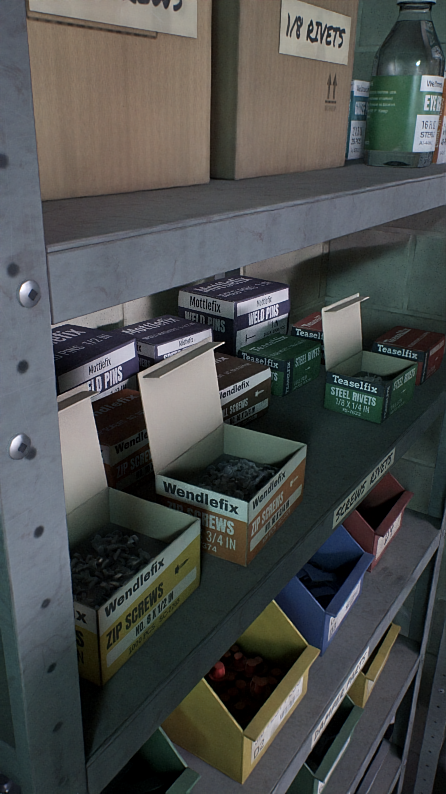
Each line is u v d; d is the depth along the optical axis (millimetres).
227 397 724
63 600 317
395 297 1541
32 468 280
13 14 225
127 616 425
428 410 833
